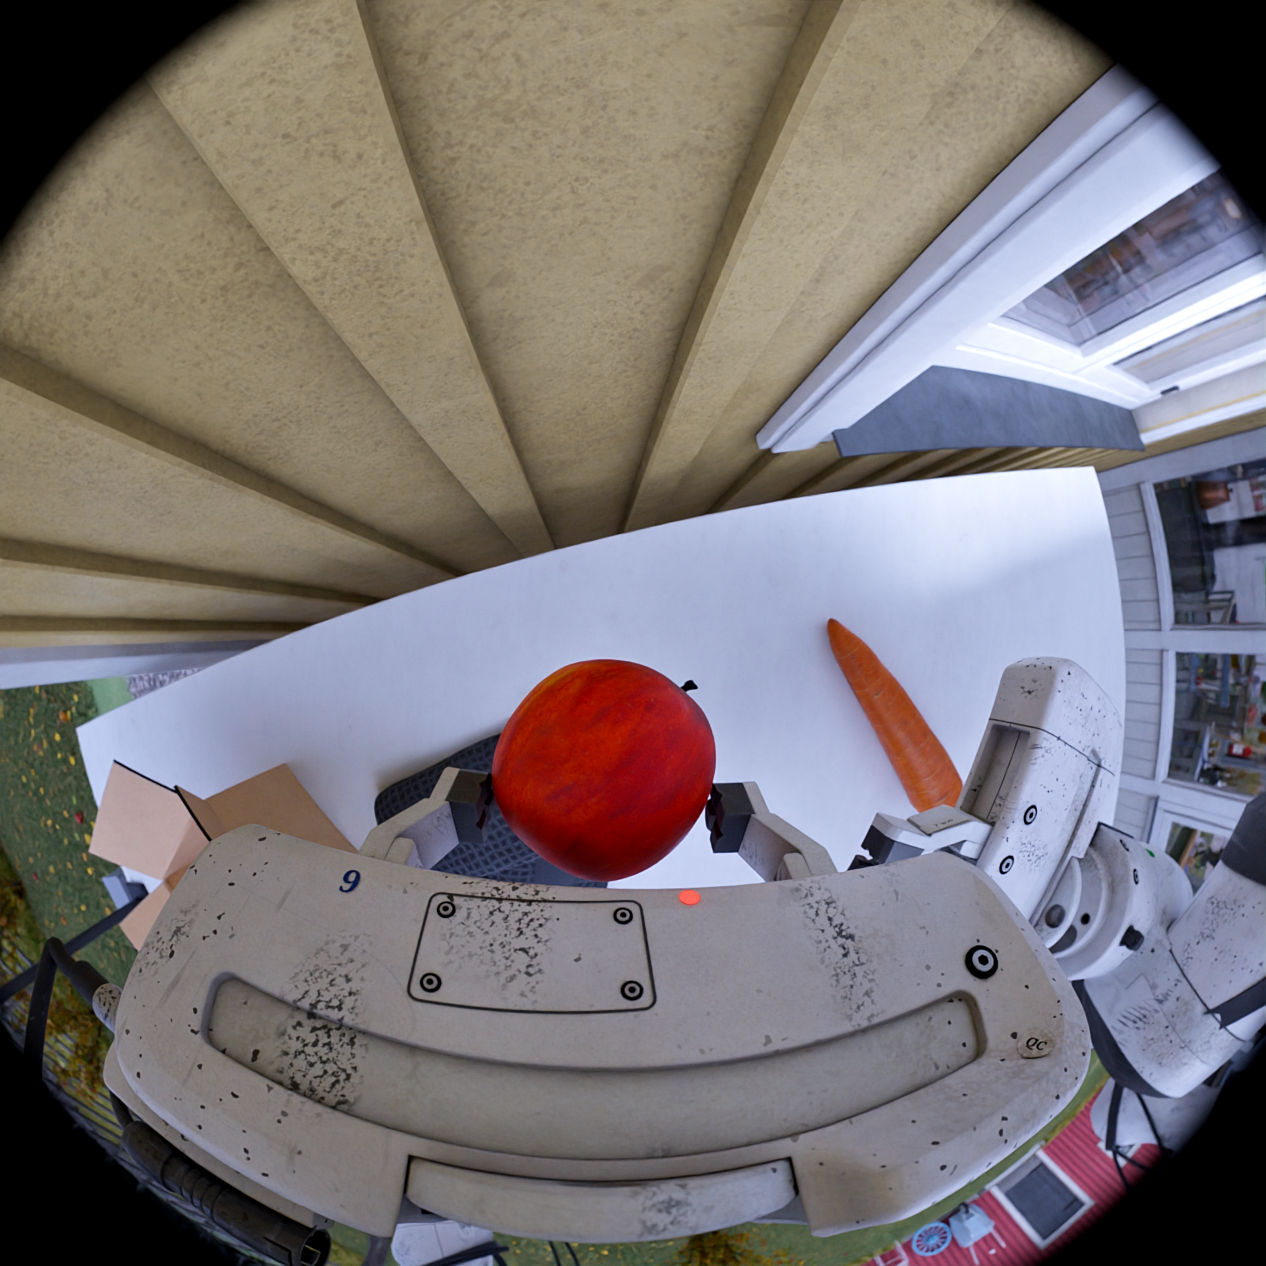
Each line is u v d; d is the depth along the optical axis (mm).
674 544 335
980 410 372
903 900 69
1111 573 430
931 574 367
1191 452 528
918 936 60
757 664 344
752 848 111
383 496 276
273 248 54
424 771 295
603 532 640
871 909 68
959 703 374
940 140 52
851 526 354
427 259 87
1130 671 1043
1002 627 383
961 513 374
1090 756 103
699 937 65
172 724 272
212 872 51
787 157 68
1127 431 453
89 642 177
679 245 123
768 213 95
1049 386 401
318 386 136
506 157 67
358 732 305
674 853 337
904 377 242
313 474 203
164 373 72
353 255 72
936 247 111
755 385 265
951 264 112
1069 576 407
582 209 96
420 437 219
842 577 353
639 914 69
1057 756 102
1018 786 106
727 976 57
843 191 81
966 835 111
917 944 58
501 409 221
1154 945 60
